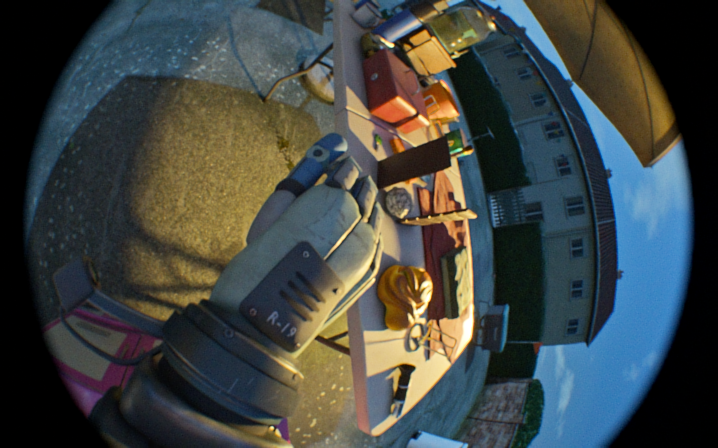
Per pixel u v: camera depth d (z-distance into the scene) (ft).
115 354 0.565
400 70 1.435
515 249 15.641
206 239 2.461
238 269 0.233
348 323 1.189
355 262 0.330
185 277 2.150
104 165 1.239
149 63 1.486
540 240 13.953
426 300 1.345
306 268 0.268
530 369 12.278
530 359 12.635
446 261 1.811
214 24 2.296
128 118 1.463
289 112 3.712
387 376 1.201
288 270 0.252
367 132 1.404
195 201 2.390
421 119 1.551
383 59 1.344
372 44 1.424
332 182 0.339
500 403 10.640
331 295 0.293
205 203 2.501
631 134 1.159
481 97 17.424
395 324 1.190
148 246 1.805
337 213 0.313
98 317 0.779
